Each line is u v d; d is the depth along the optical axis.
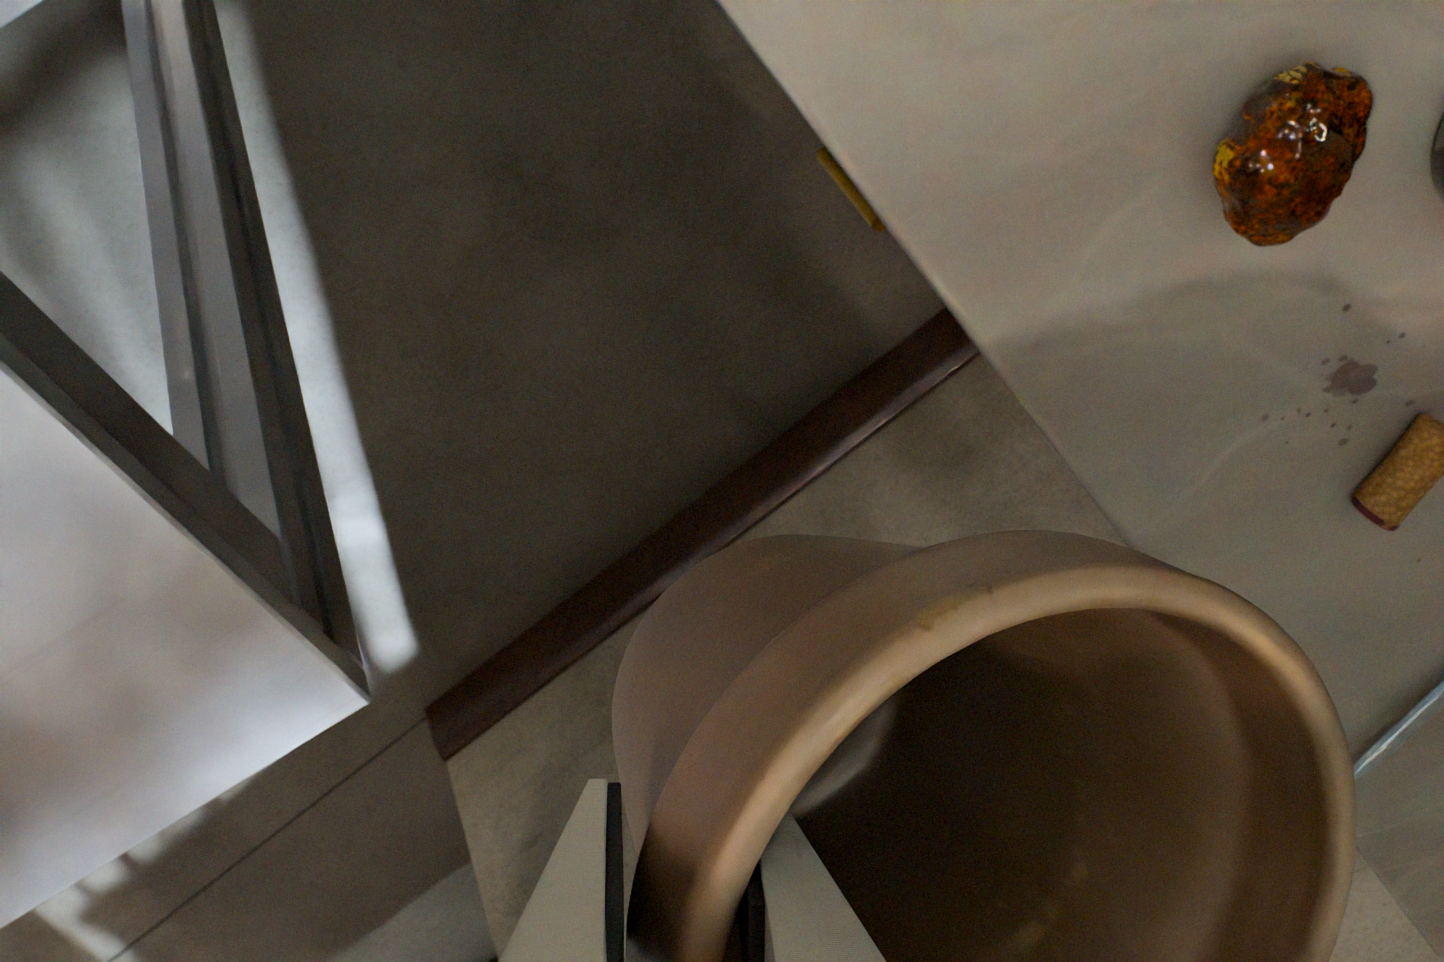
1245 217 0.515
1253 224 0.516
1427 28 0.525
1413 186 0.566
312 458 0.645
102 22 1.296
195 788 0.548
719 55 1.487
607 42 1.444
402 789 1.946
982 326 0.542
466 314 1.570
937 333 1.742
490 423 1.658
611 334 1.639
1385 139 0.548
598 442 1.718
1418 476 0.636
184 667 0.514
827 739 0.207
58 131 1.337
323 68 1.376
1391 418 0.640
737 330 1.686
